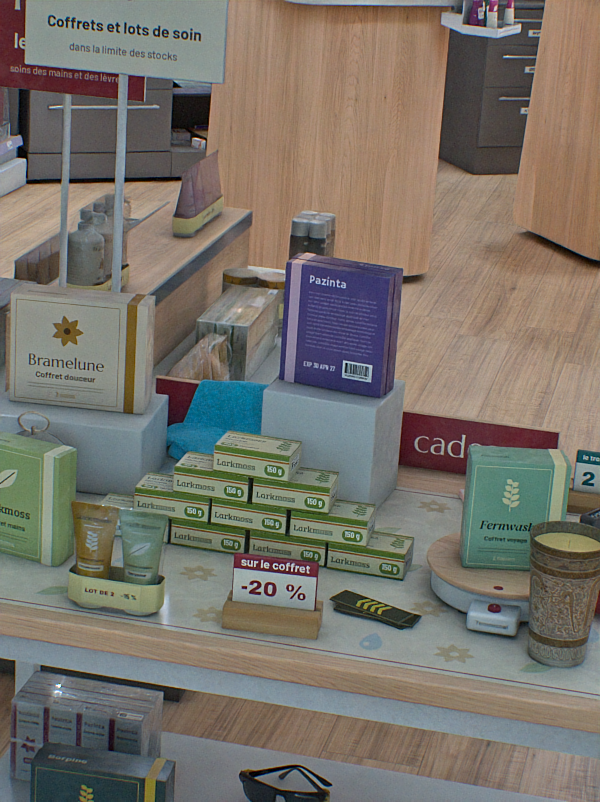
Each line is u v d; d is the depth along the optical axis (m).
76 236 3.702
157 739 2.872
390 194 6.637
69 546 2.385
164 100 8.020
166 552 2.428
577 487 2.654
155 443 2.655
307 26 6.313
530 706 2.112
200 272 4.253
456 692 2.127
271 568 2.219
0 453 2.352
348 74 6.425
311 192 6.508
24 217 7.371
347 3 6.221
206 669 2.214
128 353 2.595
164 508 2.438
